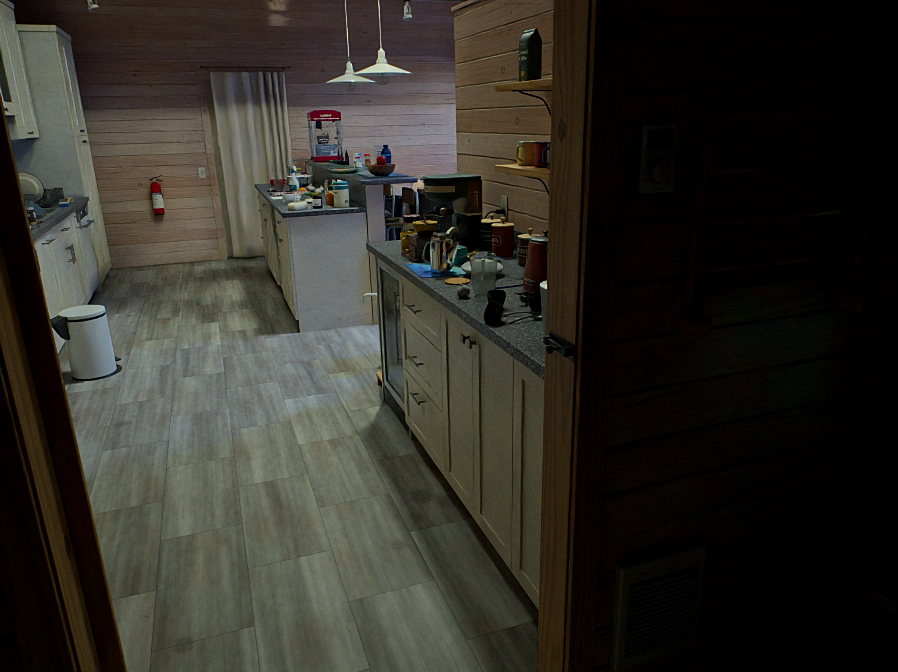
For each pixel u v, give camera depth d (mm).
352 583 2323
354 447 3287
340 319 5156
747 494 1629
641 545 1554
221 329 5206
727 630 1755
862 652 1982
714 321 1410
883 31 1365
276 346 4786
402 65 7922
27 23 6271
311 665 1977
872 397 1685
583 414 1364
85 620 1238
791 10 1276
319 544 2541
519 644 2039
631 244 1304
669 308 1382
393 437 3381
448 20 7408
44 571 1078
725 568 1680
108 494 2916
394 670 1953
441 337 2589
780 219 1415
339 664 1979
